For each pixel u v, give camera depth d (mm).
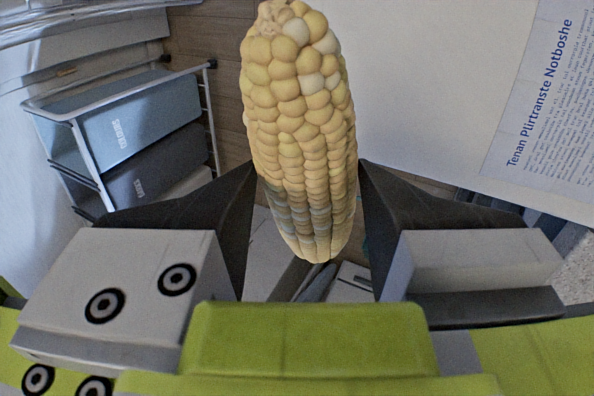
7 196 954
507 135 205
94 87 1171
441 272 59
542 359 50
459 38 185
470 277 60
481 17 171
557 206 214
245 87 77
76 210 1192
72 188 1150
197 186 1519
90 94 1028
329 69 71
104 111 913
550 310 58
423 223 72
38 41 830
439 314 60
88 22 976
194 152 1416
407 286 62
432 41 194
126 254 62
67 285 55
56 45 893
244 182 100
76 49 966
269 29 65
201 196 87
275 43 64
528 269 59
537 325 56
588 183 192
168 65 1470
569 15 144
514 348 53
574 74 161
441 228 70
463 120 214
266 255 1468
